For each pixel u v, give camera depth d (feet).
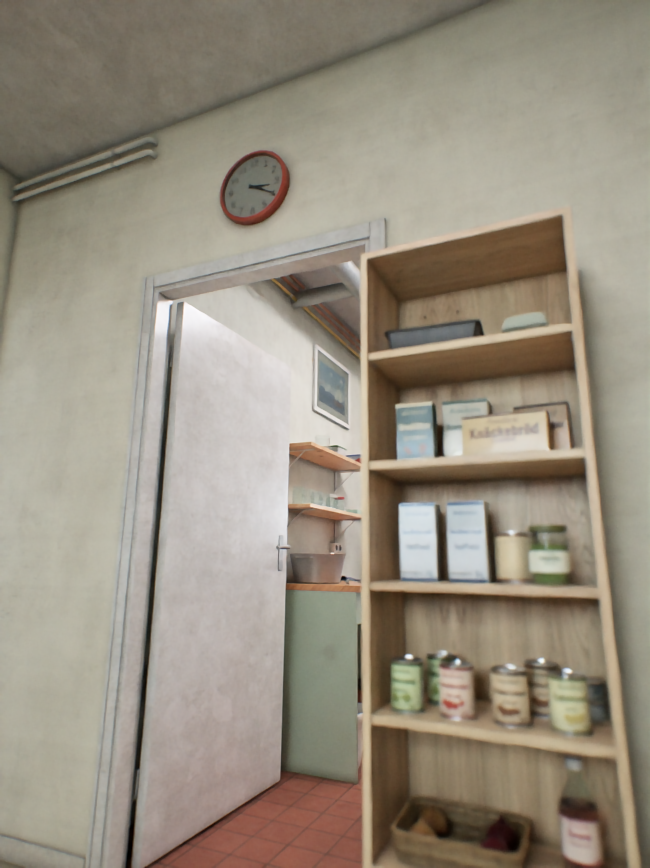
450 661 4.383
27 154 8.689
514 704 3.947
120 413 7.285
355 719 8.958
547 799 4.403
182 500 7.352
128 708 6.398
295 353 11.824
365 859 3.989
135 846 6.311
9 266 8.920
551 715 3.903
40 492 7.577
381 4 6.310
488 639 4.810
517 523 4.910
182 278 7.285
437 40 6.468
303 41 6.753
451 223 5.905
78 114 7.899
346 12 6.402
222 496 8.115
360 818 7.581
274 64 7.062
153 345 7.291
